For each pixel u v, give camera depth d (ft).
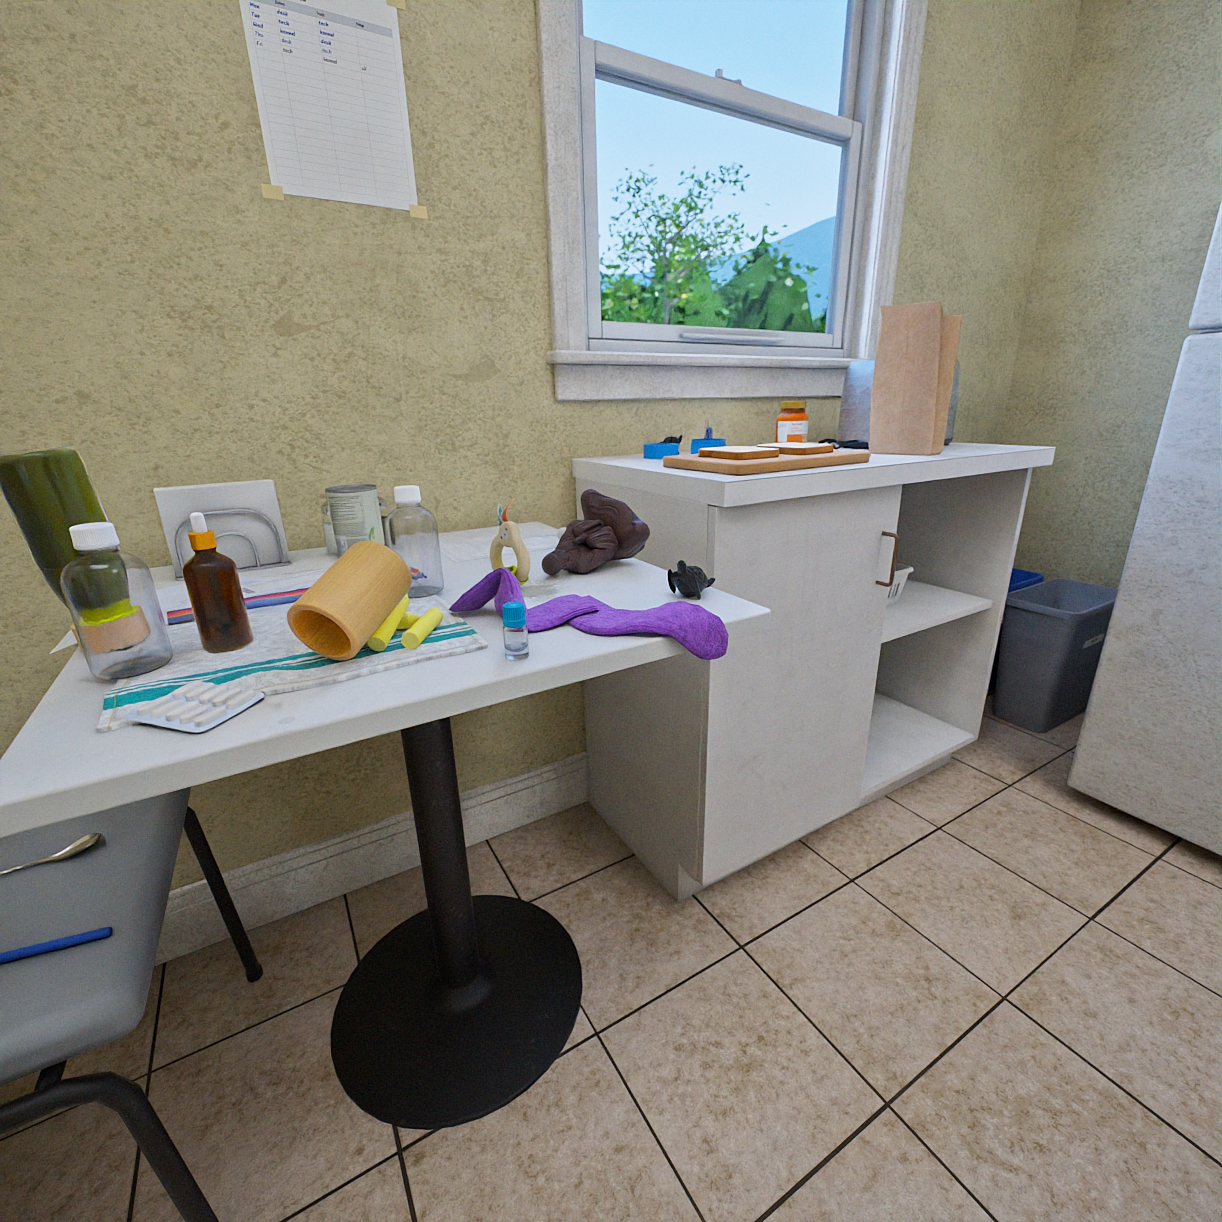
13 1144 2.748
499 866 4.350
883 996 3.351
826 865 4.301
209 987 3.479
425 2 3.059
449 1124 2.776
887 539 3.708
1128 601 4.314
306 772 3.806
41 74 2.472
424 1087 2.909
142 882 2.246
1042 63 5.518
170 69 2.658
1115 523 6.052
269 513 2.963
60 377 2.743
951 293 5.730
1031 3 5.242
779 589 3.327
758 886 4.127
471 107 3.288
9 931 2.040
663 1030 3.193
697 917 3.888
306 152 2.975
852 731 4.087
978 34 5.025
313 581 2.683
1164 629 4.166
